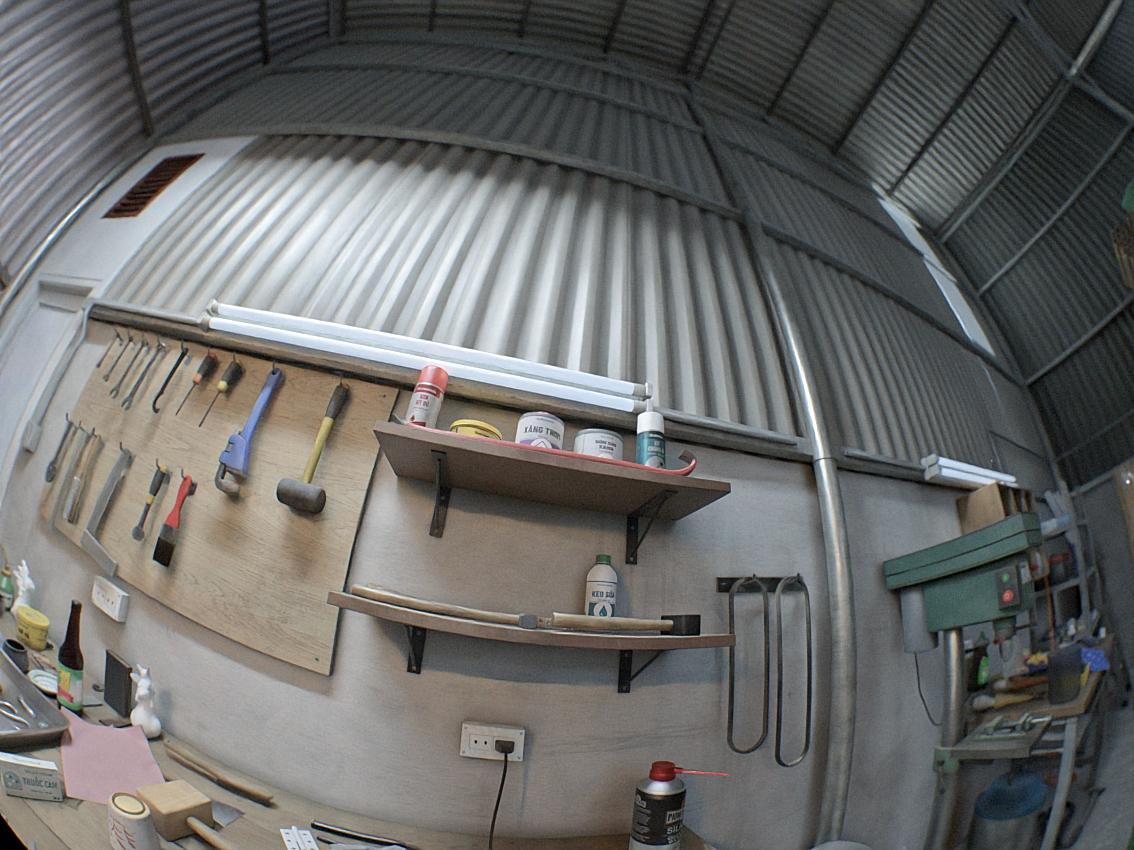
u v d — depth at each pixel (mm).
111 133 778
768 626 811
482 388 895
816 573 963
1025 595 520
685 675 752
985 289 3120
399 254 1178
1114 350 1420
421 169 1446
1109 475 1380
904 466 1206
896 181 3643
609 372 1148
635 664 745
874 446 1300
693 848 435
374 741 524
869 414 1423
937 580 807
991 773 602
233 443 663
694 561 901
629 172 1706
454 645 679
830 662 829
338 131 1448
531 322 1170
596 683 706
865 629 902
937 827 356
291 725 479
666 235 1615
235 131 1295
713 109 3335
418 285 1133
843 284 1955
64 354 569
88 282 705
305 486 672
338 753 483
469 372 858
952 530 1218
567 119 2044
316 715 512
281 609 585
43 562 310
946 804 393
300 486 667
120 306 676
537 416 823
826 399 1339
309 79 1868
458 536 796
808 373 1231
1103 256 1430
